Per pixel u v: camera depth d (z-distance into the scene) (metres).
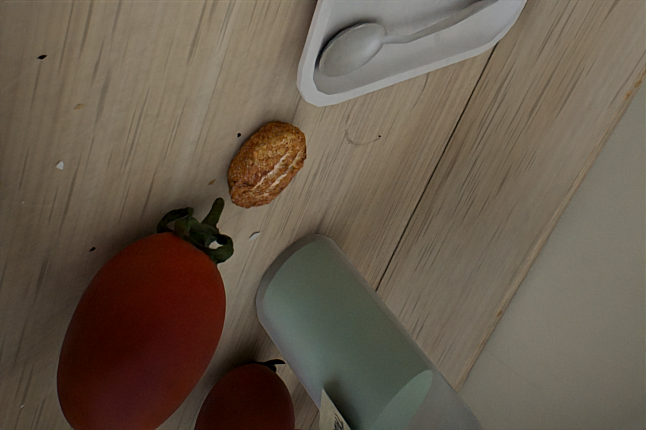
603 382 0.487
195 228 0.308
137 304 0.270
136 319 0.267
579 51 0.425
